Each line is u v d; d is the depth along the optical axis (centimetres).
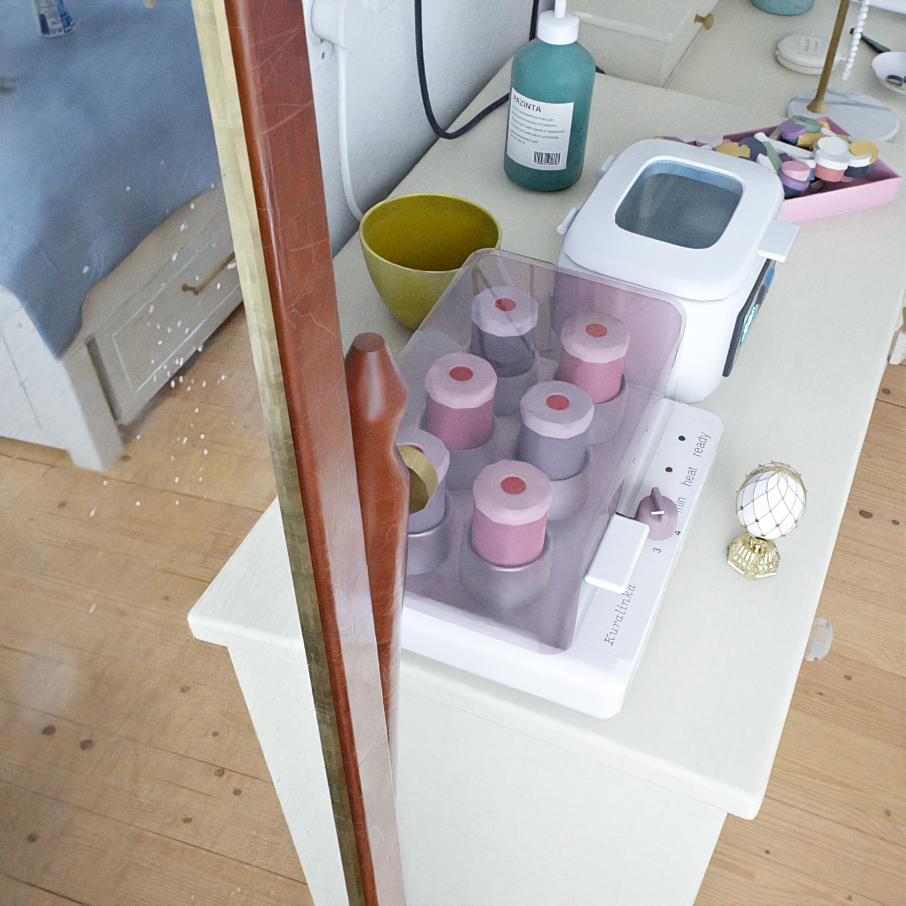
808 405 88.7
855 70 143.9
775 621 74.5
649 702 69.8
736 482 82.8
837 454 85.2
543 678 67.2
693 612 74.6
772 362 92.0
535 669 67.1
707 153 91.9
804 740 168.8
